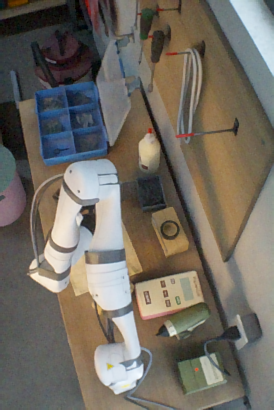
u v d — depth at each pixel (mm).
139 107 1798
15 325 2287
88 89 1823
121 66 1538
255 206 998
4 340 2253
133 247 1559
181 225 1592
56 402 2127
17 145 2732
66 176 1070
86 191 1042
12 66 2995
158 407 1341
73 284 1504
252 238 1065
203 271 1523
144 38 1345
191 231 1673
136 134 1745
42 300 2343
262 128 817
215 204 1230
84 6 2497
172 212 1546
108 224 1096
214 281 1516
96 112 1782
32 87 2916
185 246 1516
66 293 1492
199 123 1187
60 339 2260
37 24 3160
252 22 811
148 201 1613
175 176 1707
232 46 891
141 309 1425
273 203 898
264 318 1106
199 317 1282
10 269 2412
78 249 1326
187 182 1551
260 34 799
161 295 1441
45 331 2276
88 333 1438
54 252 1182
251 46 808
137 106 1800
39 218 2535
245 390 1438
